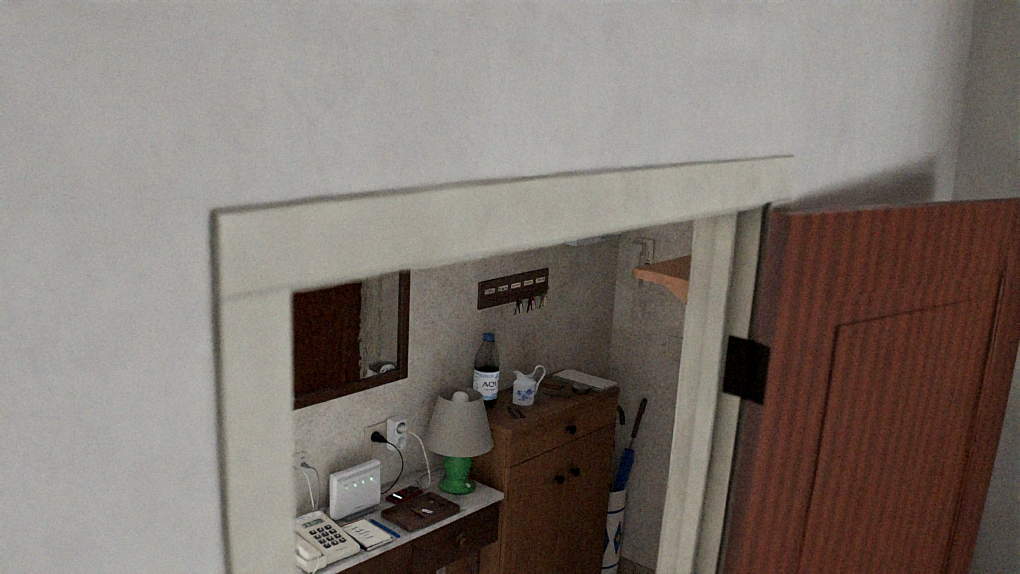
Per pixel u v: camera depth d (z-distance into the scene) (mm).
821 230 1339
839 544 1587
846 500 1563
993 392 1780
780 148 1335
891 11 1579
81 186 588
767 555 1460
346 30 724
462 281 3280
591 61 964
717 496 1449
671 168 1098
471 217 858
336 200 739
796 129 1364
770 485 1416
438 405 3073
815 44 1362
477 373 3319
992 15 1944
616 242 3944
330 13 709
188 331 673
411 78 785
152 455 669
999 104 1968
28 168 558
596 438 3584
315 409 2893
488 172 881
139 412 654
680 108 1110
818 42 1369
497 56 858
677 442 1484
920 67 1749
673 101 1095
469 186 849
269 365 720
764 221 1337
